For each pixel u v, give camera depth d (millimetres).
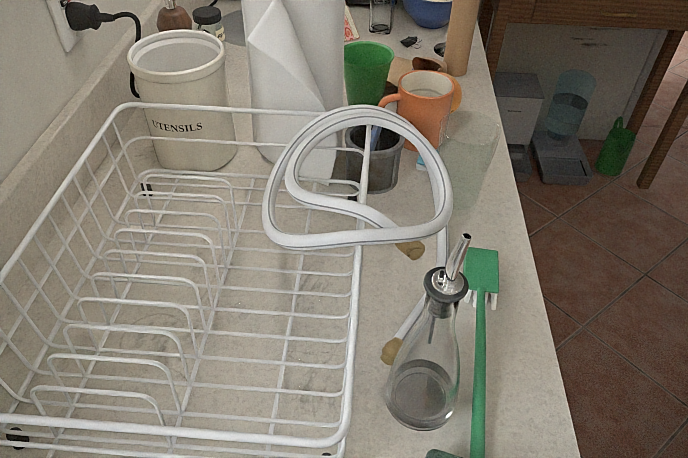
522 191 2178
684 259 1925
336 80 723
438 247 666
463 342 584
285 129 740
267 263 661
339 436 379
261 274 649
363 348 577
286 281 641
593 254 1936
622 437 1455
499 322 604
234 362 563
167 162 772
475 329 567
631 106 2298
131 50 707
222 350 573
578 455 498
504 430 514
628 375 1590
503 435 511
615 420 1490
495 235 702
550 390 545
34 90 660
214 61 690
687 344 1670
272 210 601
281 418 520
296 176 598
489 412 527
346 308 614
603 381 1575
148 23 926
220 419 518
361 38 1101
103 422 384
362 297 626
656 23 1740
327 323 599
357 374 555
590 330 1702
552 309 1758
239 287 603
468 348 579
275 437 378
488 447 503
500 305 621
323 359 567
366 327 596
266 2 618
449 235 700
